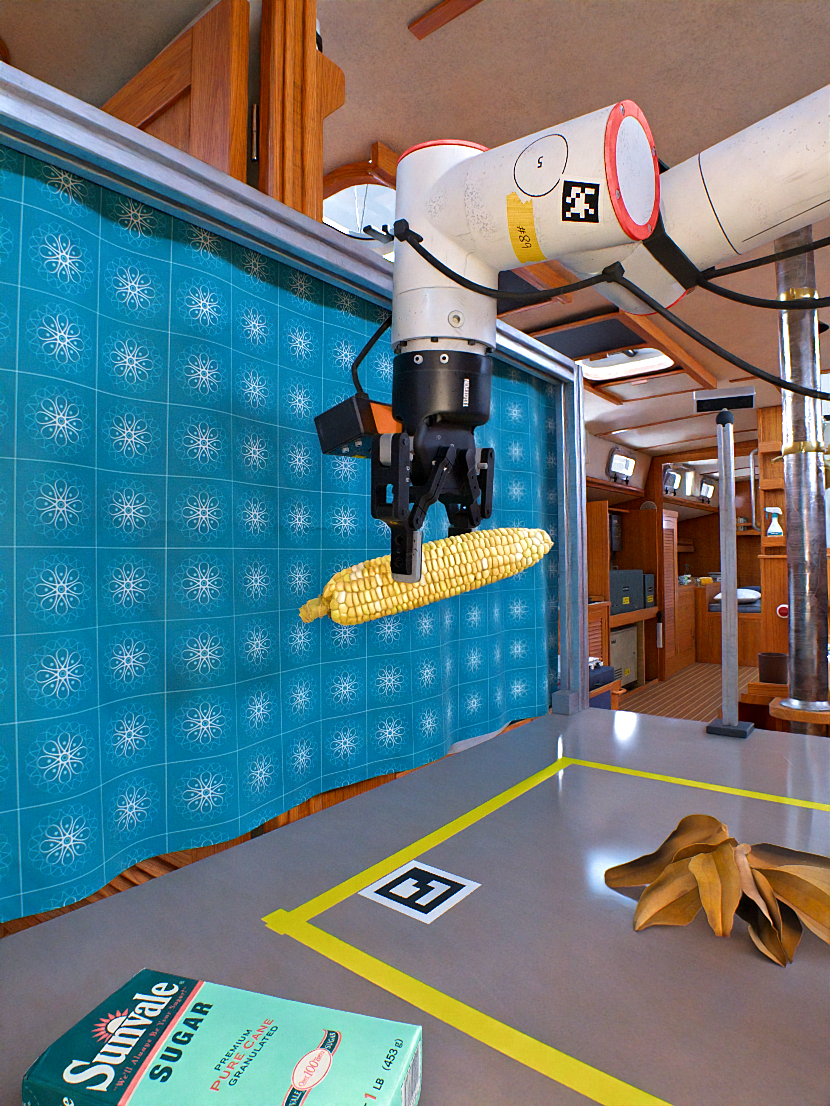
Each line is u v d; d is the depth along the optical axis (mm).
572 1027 361
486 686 1008
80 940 450
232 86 815
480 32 1032
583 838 620
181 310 601
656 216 402
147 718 585
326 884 537
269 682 685
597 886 525
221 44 828
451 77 1138
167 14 976
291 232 633
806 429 1280
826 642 1276
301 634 733
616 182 354
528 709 1103
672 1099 305
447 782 788
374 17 998
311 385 747
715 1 957
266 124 827
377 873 556
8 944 441
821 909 442
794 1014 361
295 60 835
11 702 476
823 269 1918
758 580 7128
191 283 608
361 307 803
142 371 580
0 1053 336
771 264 1893
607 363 3065
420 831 644
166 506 594
